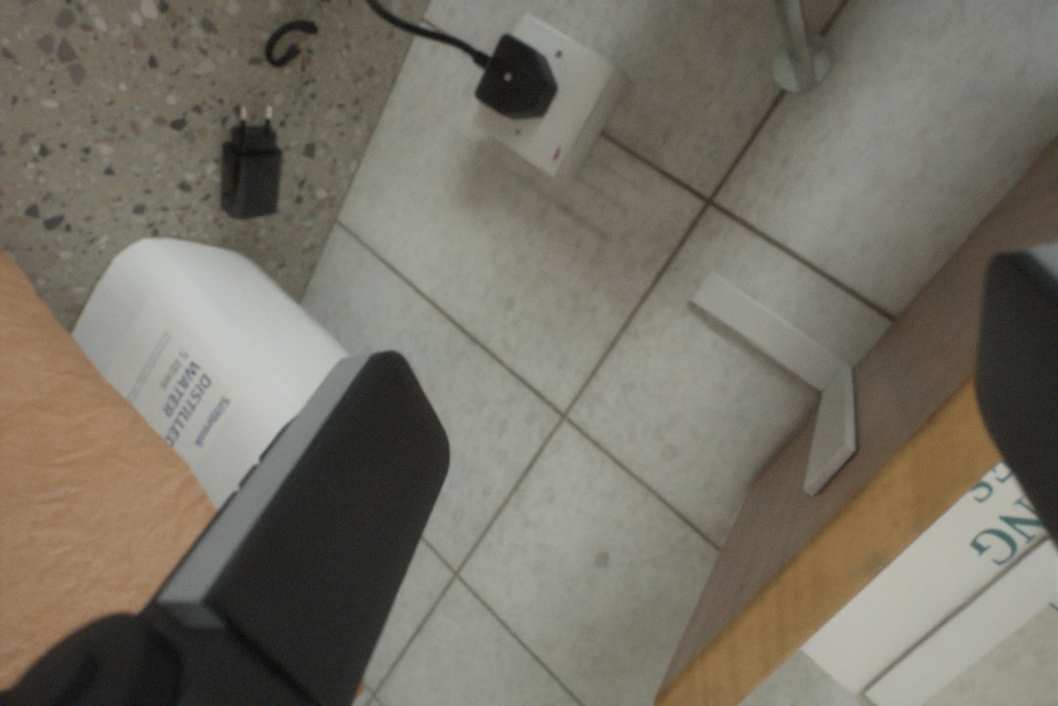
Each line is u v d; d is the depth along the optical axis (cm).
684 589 44.3
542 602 50.4
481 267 49.7
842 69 36.0
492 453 51.1
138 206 41.2
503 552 51.7
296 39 42.5
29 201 35.8
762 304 39.6
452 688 56.3
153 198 41.7
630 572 46.2
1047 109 31.7
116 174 38.7
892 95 34.9
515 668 52.5
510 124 43.0
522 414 49.3
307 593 5.6
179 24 36.1
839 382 33.7
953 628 21.6
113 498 25.2
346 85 48.3
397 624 58.8
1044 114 31.8
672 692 20.4
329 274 58.0
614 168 43.4
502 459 50.7
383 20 47.2
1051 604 21.0
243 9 38.5
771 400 39.9
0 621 18.8
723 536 42.5
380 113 52.9
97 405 28.5
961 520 21.4
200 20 36.9
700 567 43.5
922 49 34.0
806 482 21.7
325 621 5.8
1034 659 35.2
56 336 30.6
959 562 21.6
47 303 40.5
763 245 39.2
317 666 5.6
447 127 49.8
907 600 22.5
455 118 49.3
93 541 22.9
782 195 38.3
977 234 31.4
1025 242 20.7
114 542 23.4
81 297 42.1
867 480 17.1
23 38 30.9
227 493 36.3
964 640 21.5
